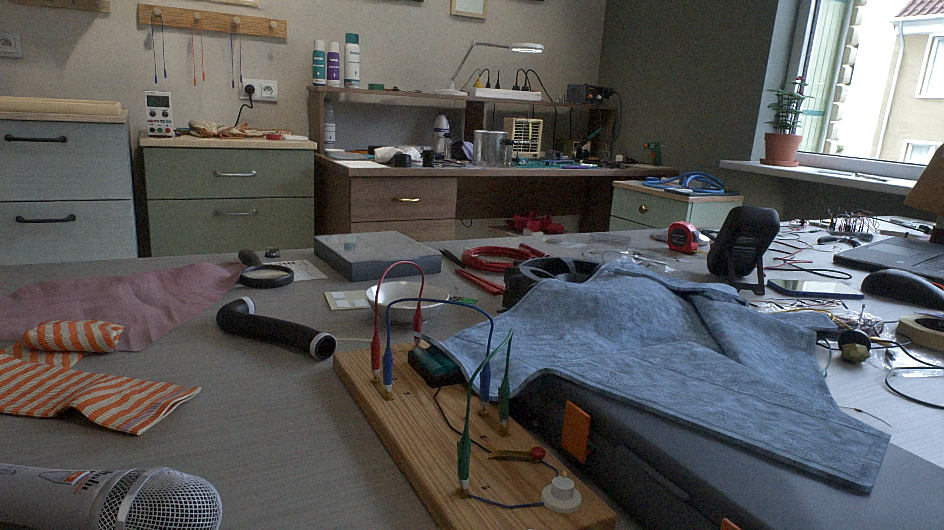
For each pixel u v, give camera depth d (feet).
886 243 4.298
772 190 7.967
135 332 2.100
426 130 9.594
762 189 8.097
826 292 3.065
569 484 1.256
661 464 1.215
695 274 3.355
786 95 8.141
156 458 1.412
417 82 9.325
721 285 2.567
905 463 1.235
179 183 6.977
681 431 1.303
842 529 1.021
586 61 10.666
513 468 1.372
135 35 7.487
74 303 2.314
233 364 1.914
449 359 1.794
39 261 5.979
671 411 1.359
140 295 2.453
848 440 1.283
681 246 3.850
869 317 2.795
